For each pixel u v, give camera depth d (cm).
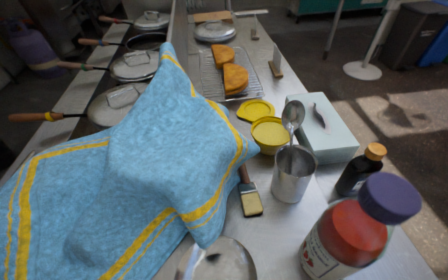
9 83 238.0
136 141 34.4
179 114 38.8
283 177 36.4
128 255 34.8
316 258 27.3
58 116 56.2
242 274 33.3
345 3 328.3
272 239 37.3
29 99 215.9
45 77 241.7
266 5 419.6
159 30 104.2
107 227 33.3
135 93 60.7
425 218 122.8
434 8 197.3
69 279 33.8
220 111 38.0
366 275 36.2
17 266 34.1
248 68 79.1
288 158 40.0
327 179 49.4
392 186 17.8
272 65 84.9
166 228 37.0
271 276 33.5
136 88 62.7
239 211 41.0
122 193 31.0
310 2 319.1
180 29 72.2
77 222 39.2
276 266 34.4
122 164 30.3
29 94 222.1
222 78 74.7
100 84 76.1
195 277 33.3
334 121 54.0
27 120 54.3
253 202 40.4
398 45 222.5
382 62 246.1
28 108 205.5
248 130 56.4
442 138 164.8
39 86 232.5
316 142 49.2
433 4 205.3
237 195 43.4
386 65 241.3
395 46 226.2
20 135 179.8
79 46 275.0
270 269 34.2
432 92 206.1
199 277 33.3
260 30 114.3
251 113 60.8
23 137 178.1
